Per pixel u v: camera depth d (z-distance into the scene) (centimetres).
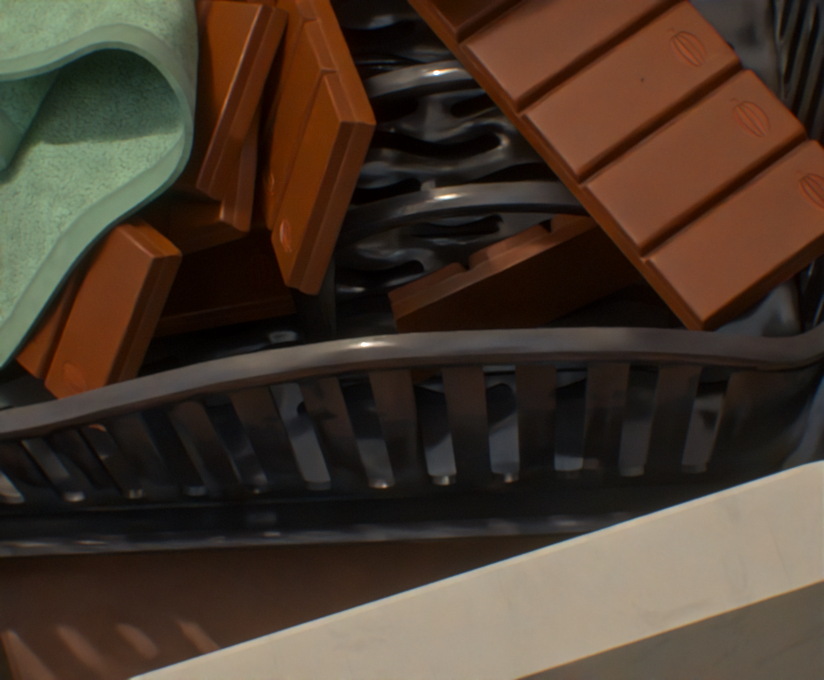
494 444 64.0
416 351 51.3
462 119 67.0
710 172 53.8
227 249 64.0
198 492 63.1
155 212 59.1
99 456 59.9
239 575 64.2
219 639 63.7
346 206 55.2
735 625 36.5
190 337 65.4
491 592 36.2
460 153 67.3
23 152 58.4
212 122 57.4
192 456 59.4
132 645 63.7
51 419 55.1
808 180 53.7
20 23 58.3
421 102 67.2
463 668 35.9
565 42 55.2
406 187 67.1
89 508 64.0
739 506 36.4
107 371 57.0
